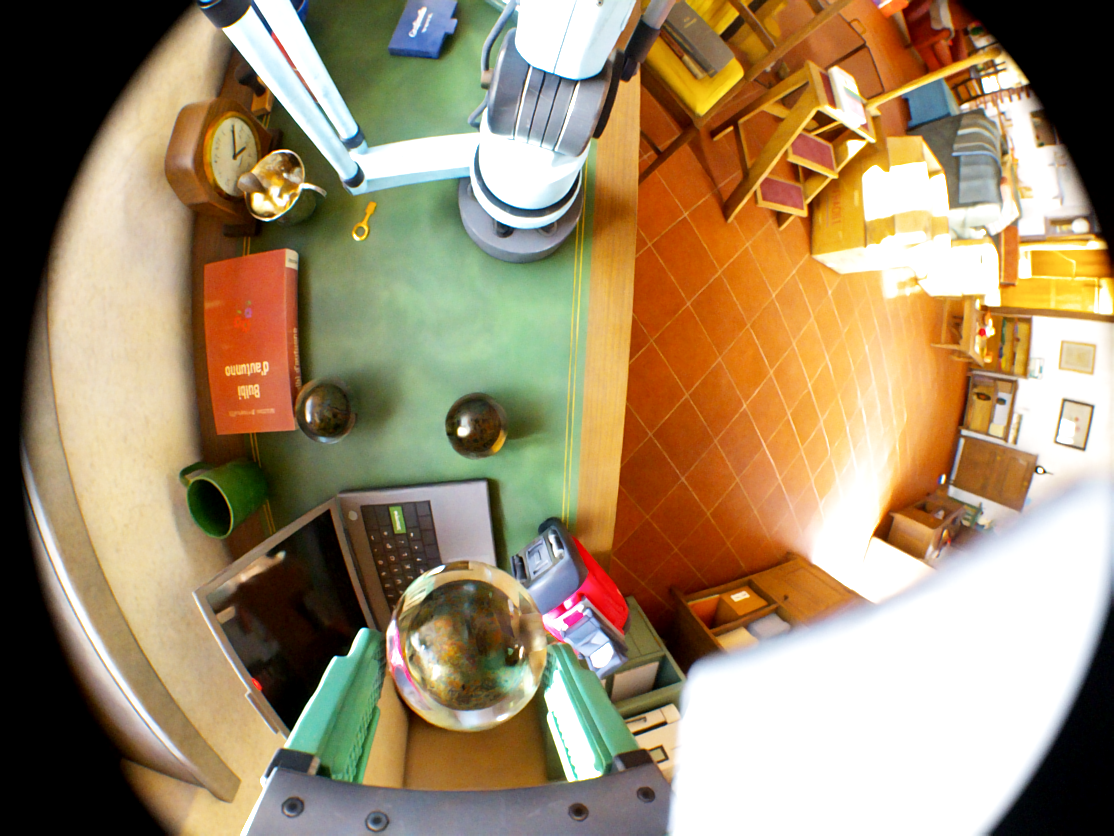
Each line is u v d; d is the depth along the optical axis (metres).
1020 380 2.206
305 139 0.261
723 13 0.655
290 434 0.348
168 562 0.224
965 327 1.783
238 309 0.268
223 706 0.249
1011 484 2.213
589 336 0.440
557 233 0.352
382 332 0.361
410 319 0.368
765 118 1.187
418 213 0.338
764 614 1.421
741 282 1.355
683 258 1.249
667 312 1.284
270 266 0.271
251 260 0.260
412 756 0.968
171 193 0.183
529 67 0.140
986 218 1.171
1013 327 2.212
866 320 1.720
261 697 0.194
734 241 1.298
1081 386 1.330
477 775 0.952
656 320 1.279
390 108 0.286
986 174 1.000
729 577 1.796
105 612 0.109
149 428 0.212
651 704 0.974
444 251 0.360
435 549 0.426
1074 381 1.423
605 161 0.385
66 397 0.096
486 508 0.435
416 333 0.374
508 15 0.115
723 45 0.575
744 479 1.629
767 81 1.134
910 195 0.818
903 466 2.400
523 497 0.466
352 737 0.059
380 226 0.328
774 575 1.690
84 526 0.104
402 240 0.341
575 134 0.178
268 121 0.232
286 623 0.253
